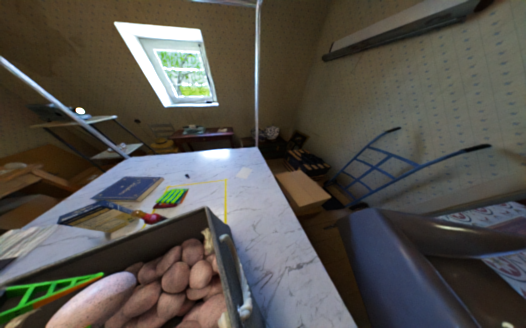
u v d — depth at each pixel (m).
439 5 0.623
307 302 0.317
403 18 0.746
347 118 1.255
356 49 1.015
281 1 1.133
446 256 0.538
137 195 0.607
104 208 0.405
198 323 0.249
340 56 1.155
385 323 0.446
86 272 0.248
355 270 0.630
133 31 1.189
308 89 1.747
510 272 0.820
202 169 0.867
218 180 0.757
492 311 0.433
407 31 0.726
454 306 0.336
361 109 1.109
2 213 0.846
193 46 1.468
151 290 0.265
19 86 1.210
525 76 0.489
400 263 0.448
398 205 0.974
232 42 1.279
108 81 1.316
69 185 1.052
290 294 0.330
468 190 0.653
